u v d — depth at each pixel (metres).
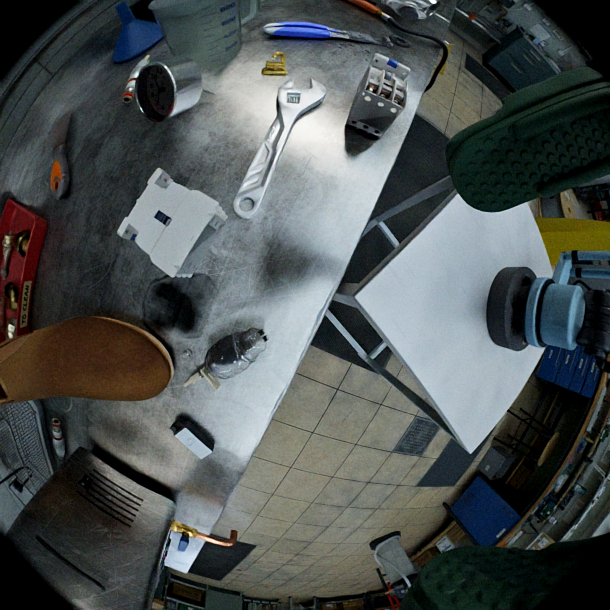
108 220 0.203
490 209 0.056
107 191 0.198
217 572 1.319
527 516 0.657
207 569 1.299
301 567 1.422
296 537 1.331
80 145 0.176
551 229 0.688
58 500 0.095
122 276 0.214
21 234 0.144
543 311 0.235
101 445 0.226
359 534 1.419
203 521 0.261
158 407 0.235
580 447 0.633
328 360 1.182
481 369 0.355
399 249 0.321
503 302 0.302
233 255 0.230
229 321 0.237
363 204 0.242
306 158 0.229
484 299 0.339
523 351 0.375
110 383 0.169
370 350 1.203
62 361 0.143
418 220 1.167
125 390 0.177
